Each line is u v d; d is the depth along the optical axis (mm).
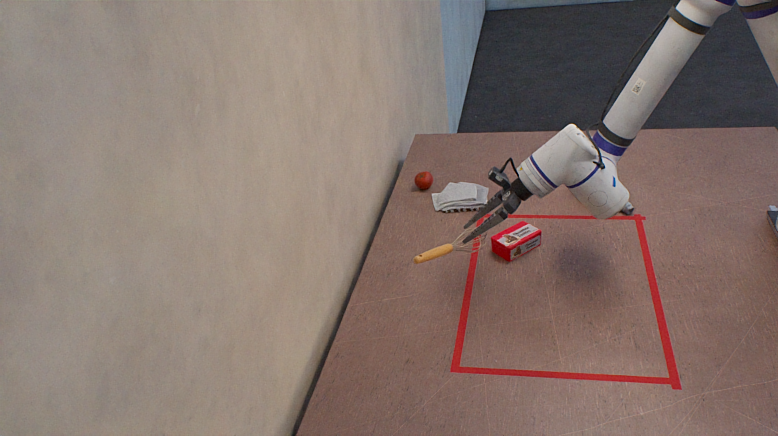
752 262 1678
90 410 794
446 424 1350
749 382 1350
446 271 1800
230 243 1160
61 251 744
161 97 943
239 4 1192
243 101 1210
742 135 2271
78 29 771
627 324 1539
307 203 1555
